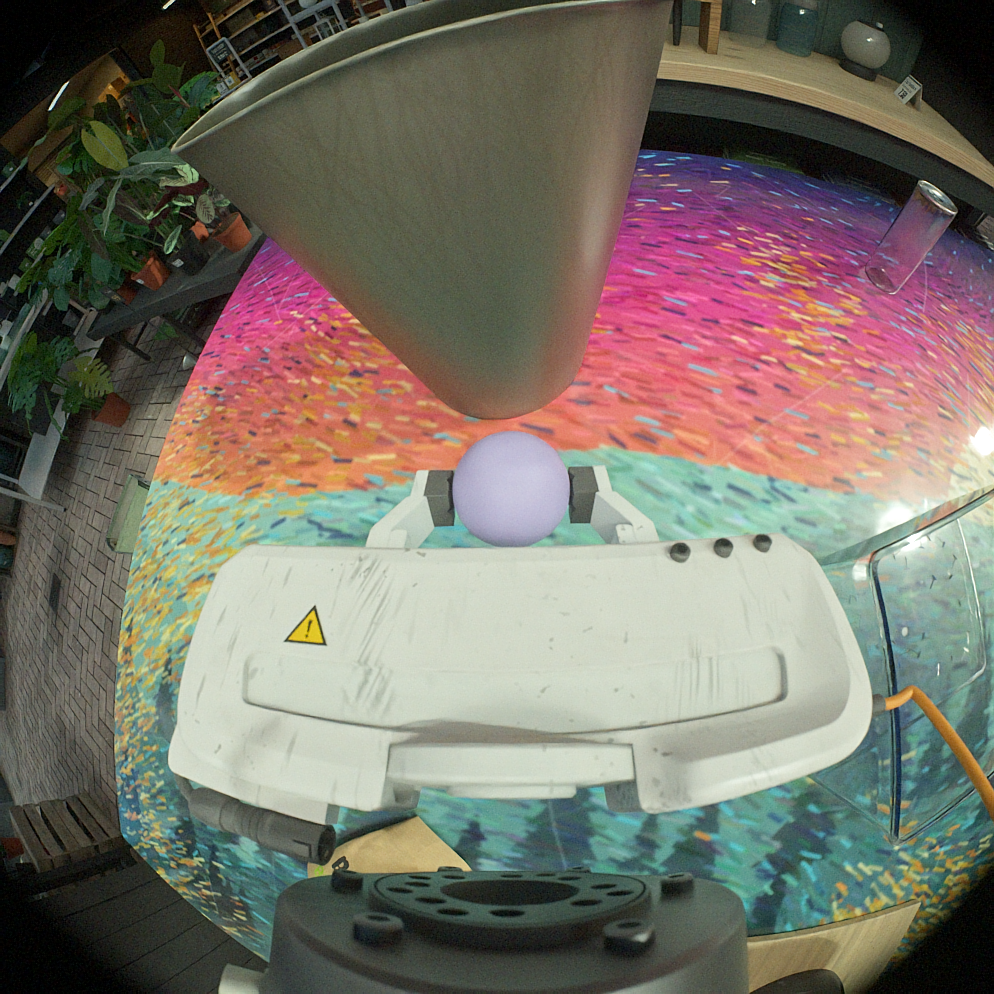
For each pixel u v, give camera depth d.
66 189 3.241
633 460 0.315
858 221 0.336
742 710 0.070
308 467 0.384
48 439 1.752
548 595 0.096
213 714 0.071
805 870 0.165
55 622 1.489
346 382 0.407
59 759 1.188
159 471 0.454
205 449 0.437
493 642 0.088
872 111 0.249
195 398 0.477
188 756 0.072
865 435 0.269
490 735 0.073
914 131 0.229
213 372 0.483
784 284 0.332
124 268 1.138
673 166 0.423
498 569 0.103
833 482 0.267
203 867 0.262
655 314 0.352
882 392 0.274
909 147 0.267
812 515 0.265
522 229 0.148
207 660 0.082
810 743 0.052
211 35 2.458
